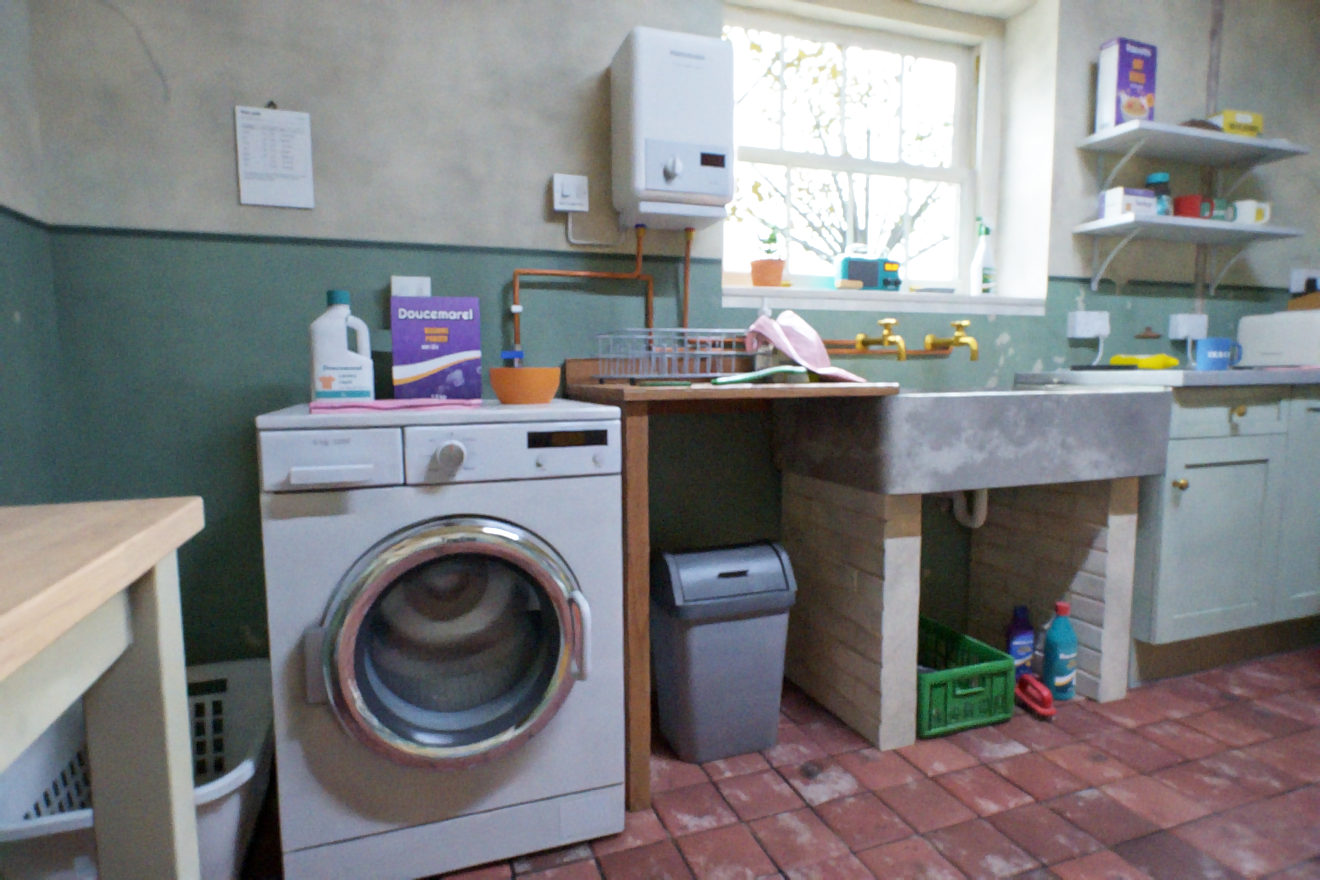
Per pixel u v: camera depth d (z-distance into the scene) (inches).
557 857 53.21
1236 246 106.43
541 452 50.12
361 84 65.48
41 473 55.95
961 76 101.20
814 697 78.67
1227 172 104.39
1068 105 93.36
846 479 68.07
